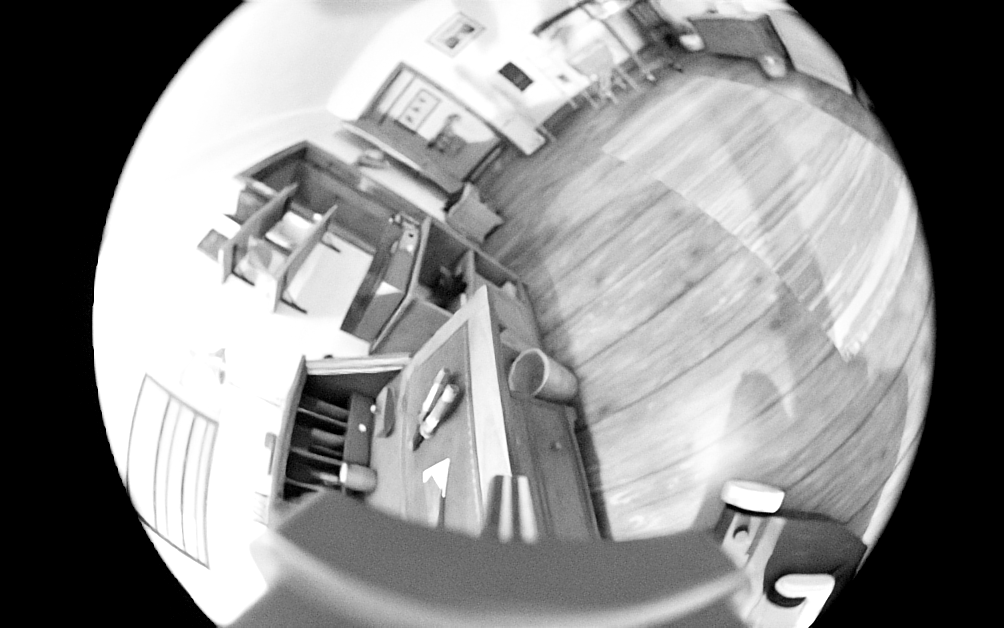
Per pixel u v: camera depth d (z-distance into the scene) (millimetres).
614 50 1889
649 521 665
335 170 1624
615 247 1307
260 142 966
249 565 213
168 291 334
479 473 311
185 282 423
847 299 357
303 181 1561
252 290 718
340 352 954
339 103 1943
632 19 1448
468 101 2374
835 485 216
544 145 2673
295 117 1392
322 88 1485
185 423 282
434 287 1608
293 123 1345
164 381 252
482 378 389
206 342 469
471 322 483
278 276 685
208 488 255
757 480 467
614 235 1343
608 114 1946
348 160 1739
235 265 653
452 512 312
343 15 657
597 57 1520
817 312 467
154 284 259
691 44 1200
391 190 1956
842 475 208
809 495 288
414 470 428
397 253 933
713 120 1001
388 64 1764
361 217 1979
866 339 265
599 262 1353
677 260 1002
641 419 875
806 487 312
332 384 685
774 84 571
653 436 812
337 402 768
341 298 1095
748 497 369
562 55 1991
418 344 1040
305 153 1410
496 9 1428
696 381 775
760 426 537
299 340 824
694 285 907
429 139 3562
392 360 639
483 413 355
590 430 1012
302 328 859
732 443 590
